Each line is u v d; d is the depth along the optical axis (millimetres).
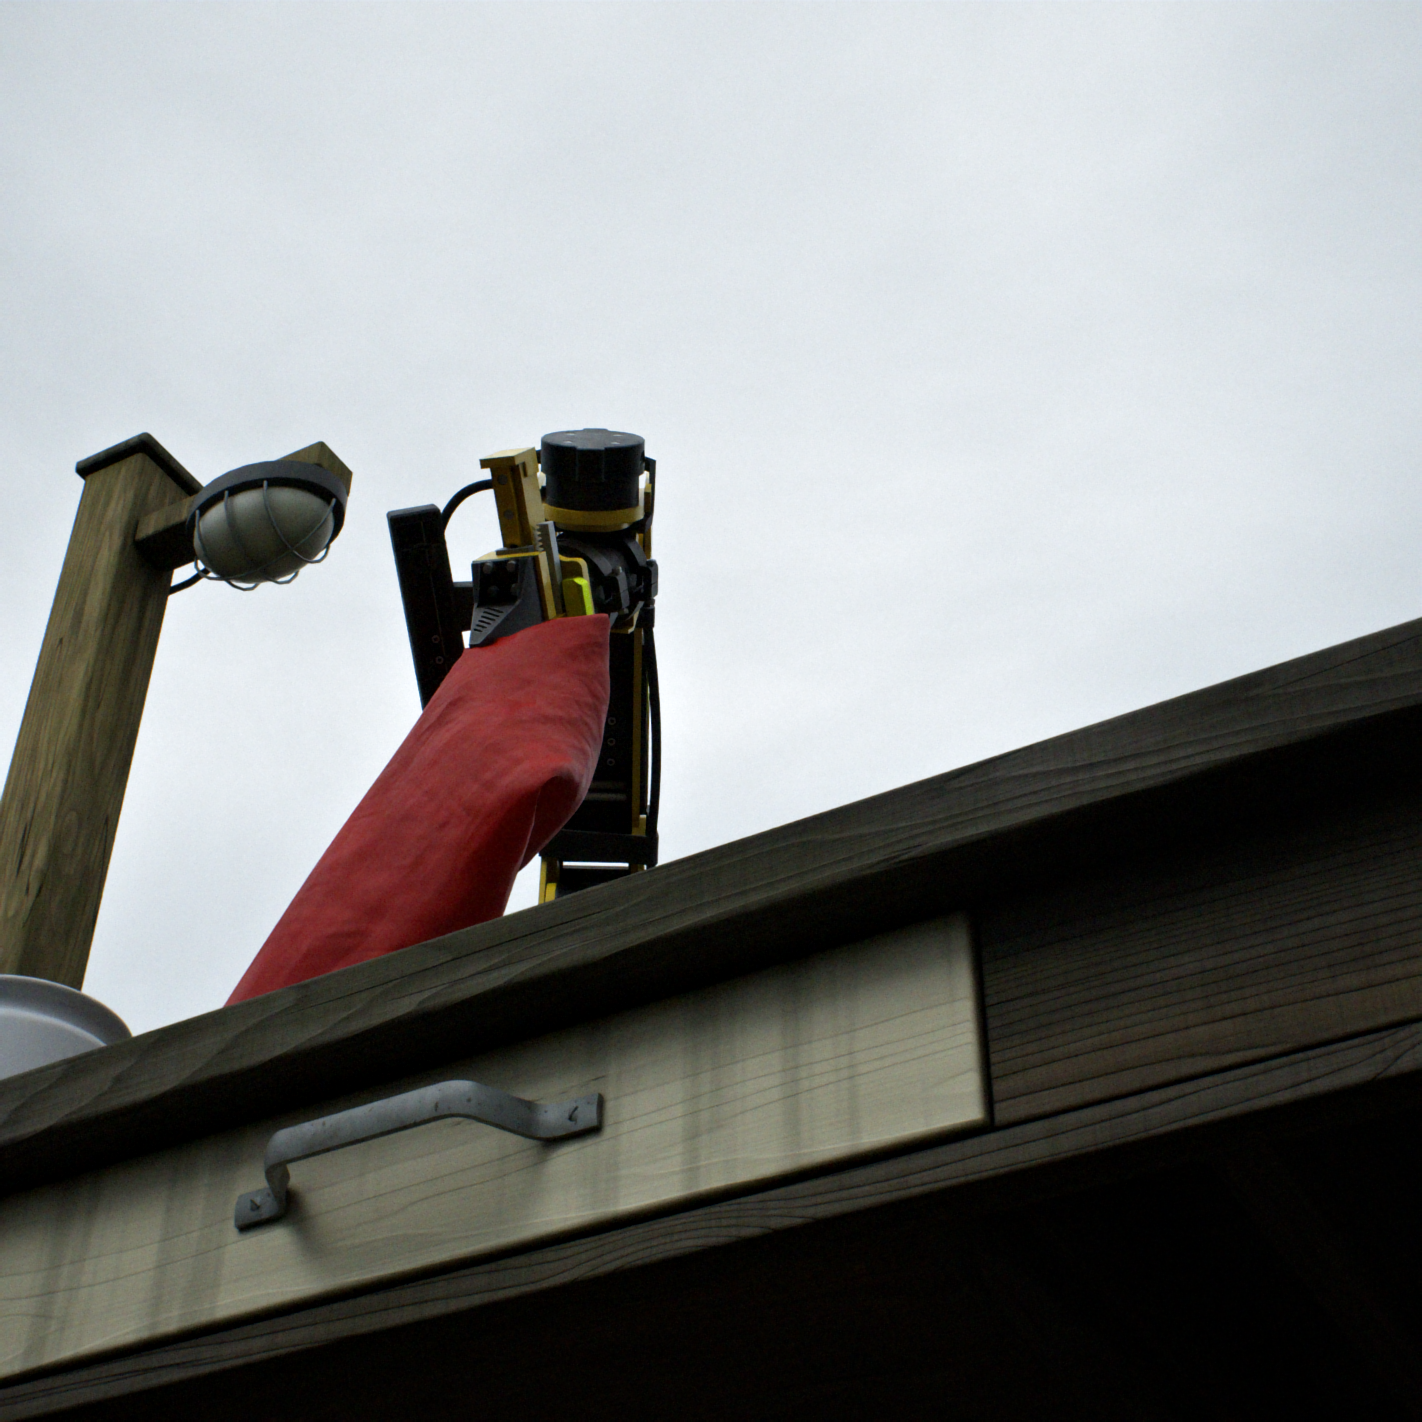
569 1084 870
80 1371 913
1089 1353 863
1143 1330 889
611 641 1504
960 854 806
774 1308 876
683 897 856
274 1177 882
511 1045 897
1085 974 784
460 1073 902
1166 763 780
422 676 1360
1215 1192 993
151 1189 951
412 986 901
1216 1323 980
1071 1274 853
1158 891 789
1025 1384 928
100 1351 912
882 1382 927
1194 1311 956
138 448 2625
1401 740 756
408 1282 861
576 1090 866
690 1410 949
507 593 1273
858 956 836
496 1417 956
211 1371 879
